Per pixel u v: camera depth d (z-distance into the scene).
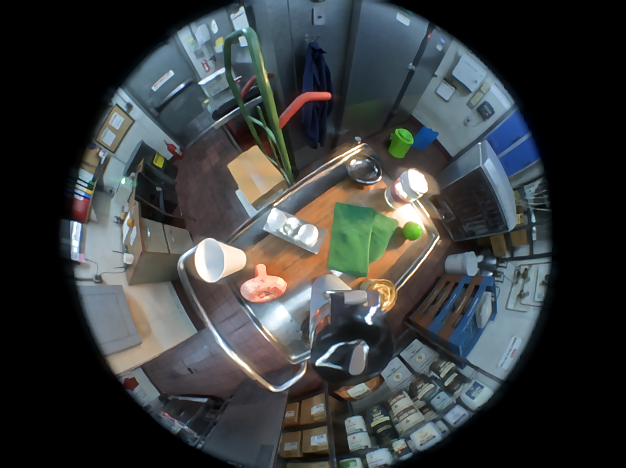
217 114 0.496
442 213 1.148
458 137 0.980
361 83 0.591
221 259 0.315
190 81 0.629
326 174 0.380
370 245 0.340
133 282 0.513
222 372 1.001
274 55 0.273
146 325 0.452
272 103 0.216
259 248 0.347
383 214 0.356
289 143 0.992
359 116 0.970
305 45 0.260
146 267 0.619
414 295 1.151
